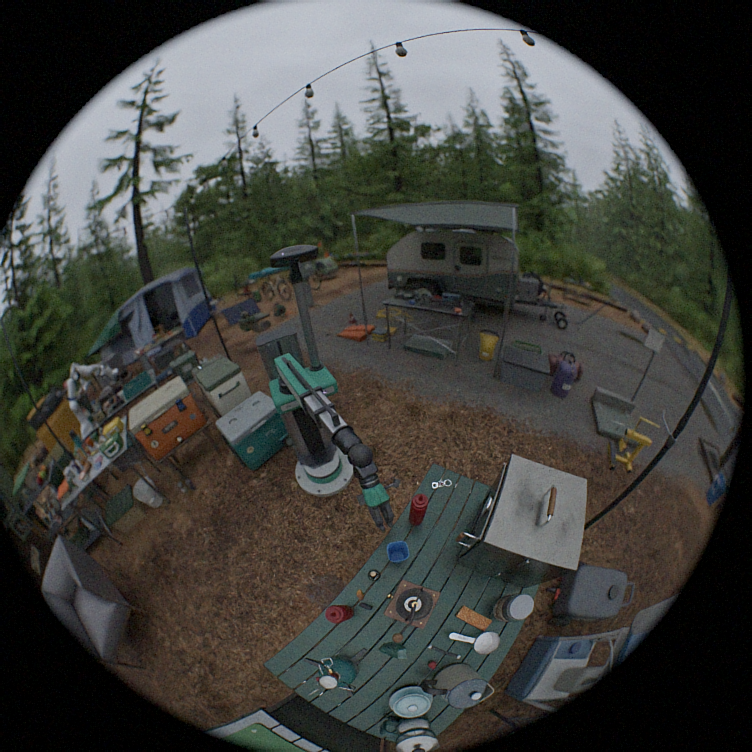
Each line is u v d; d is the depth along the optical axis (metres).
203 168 10.638
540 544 0.334
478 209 1.834
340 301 5.711
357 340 3.597
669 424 0.994
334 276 9.071
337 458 1.672
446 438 1.863
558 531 0.339
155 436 1.361
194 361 2.390
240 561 1.110
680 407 1.007
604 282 5.001
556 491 0.393
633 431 0.958
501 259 3.156
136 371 4.220
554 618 0.437
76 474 0.771
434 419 2.068
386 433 2.009
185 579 0.900
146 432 1.272
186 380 2.352
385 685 0.227
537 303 3.456
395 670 0.274
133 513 1.156
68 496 0.576
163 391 1.550
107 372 1.495
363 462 0.625
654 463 0.295
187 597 0.783
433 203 1.831
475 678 0.146
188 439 1.623
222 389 1.808
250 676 0.397
